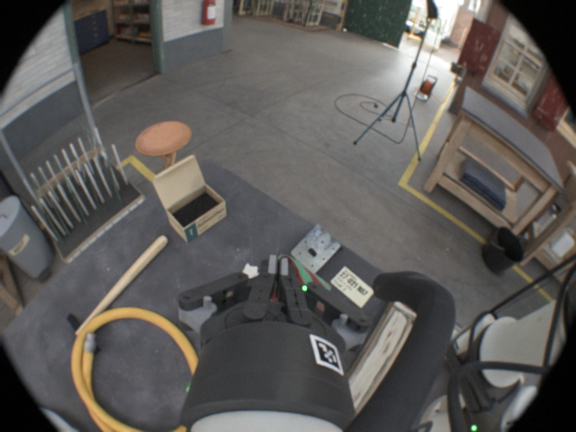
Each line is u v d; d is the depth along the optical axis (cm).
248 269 48.0
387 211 180.9
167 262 47.9
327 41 448.1
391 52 484.3
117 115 224.0
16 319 32.7
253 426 6.6
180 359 37.5
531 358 14.8
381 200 186.7
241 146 205.3
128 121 217.7
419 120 279.5
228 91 262.3
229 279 18.8
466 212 192.7
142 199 141.9
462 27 774.7
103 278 43.5
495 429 18.0
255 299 16.1
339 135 230.4
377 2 456.2
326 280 49.6
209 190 54.8
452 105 313.2
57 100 187.7
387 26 489.2
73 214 125.9
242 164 192.7
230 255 50.5
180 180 50.4
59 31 140.8
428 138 255.8
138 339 38.1
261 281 19.2
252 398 7.2
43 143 192.7
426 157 231.4
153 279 45.3
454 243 170.5
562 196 239.9
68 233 115.8
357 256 53.5
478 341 23.8
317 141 220.2
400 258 158.0
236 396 7.4
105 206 132.5
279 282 21.1
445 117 304.5
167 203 49.6
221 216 54.9
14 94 136.5
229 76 288.0
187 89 261.1
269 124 228.3
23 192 152.8
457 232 177.4
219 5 278.6
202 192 55.7
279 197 177.0
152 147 128.1
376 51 460.5
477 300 142.8
